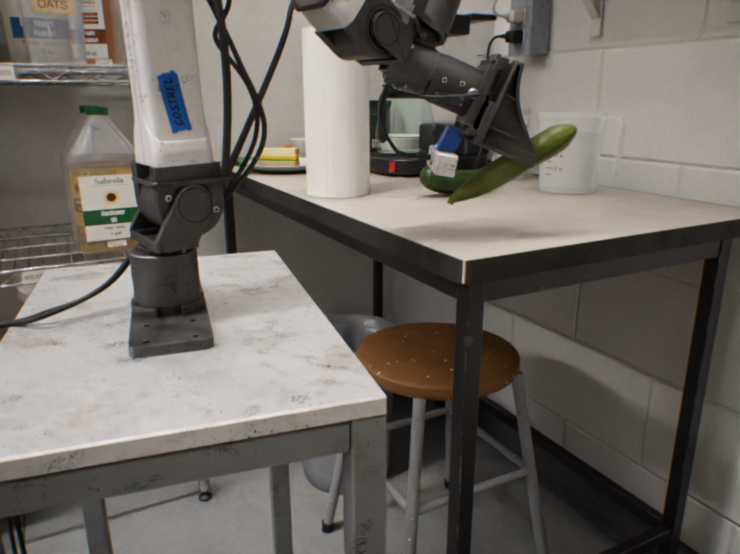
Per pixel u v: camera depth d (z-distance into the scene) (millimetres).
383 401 440
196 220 553
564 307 1366
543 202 1012
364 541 469
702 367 993
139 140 552
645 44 1095
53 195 1562
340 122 1022
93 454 381
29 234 1559
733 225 869
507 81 675
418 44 691
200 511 1419
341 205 992
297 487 1505
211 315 601
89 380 465
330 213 955
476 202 1015
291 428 421
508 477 1134
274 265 777
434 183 1043
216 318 593
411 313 1985
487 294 737
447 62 691
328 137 1030
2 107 1462
